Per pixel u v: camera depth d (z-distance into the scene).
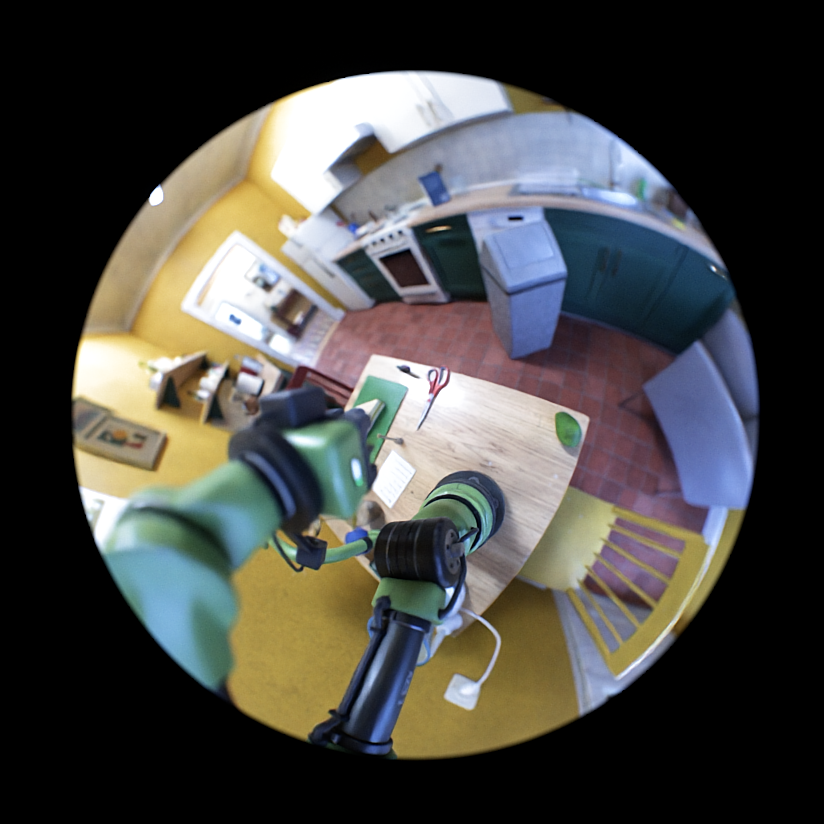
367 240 1.069
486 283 0.873
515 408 0.404
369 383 0.663
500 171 0.463
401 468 0.505
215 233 0.653
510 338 0.957
